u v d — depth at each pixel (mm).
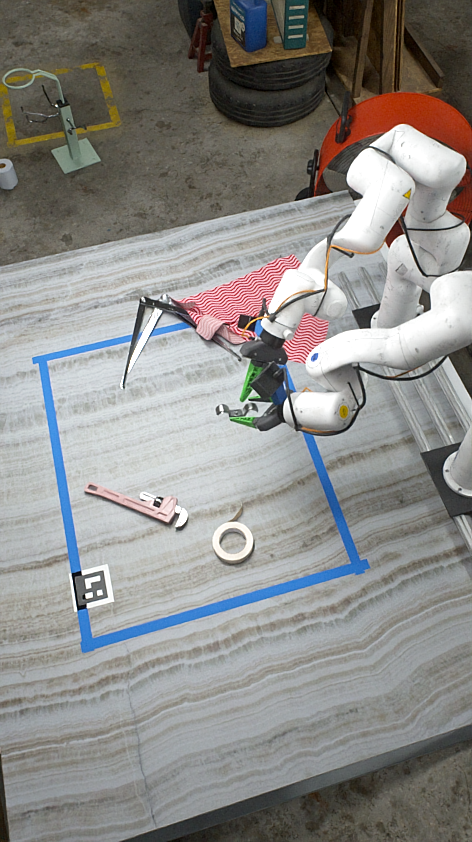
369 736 1485
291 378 1953
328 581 1657
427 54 3908
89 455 1840
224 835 2127
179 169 3652
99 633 1604
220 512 1751
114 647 1588
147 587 1657
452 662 1558
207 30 3970
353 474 1798
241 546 1705
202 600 1639
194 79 4040
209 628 1606
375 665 1558
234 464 1819
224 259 2184
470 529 1695
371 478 1792
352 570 1669
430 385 1933
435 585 1647
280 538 1713
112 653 1581
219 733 1493
